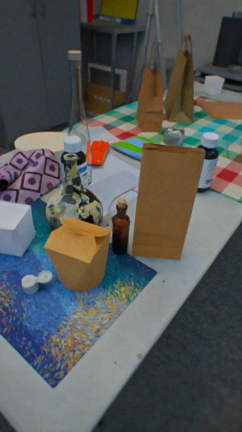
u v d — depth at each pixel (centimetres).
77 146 65.8
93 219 62.4
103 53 314.3
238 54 207.7
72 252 47.9
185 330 127.9
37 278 52.8
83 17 260.1
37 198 74.9
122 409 102.6
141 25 266.0
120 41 294.0
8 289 53.4
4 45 197.8
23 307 50.7
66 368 43.2
